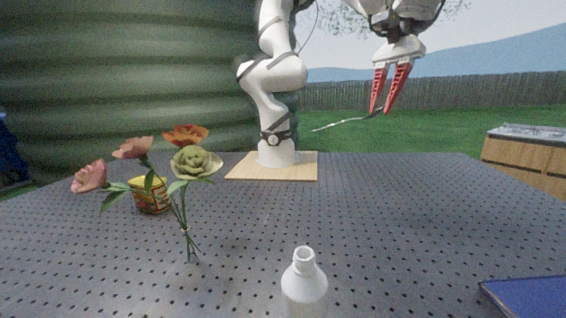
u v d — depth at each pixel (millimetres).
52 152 1714
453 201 565
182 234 483
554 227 452
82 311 321
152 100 1638
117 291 351
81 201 655
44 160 1758
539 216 489
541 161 1489
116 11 1403
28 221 561
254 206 584
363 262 386
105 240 475
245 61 1901
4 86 1601
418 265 374
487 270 358
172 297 336
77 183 284
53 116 1611
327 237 453
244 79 750
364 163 860
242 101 1987
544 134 1557
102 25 1435
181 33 1589
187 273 379
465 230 455
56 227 530
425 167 793
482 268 363
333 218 516
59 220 559
